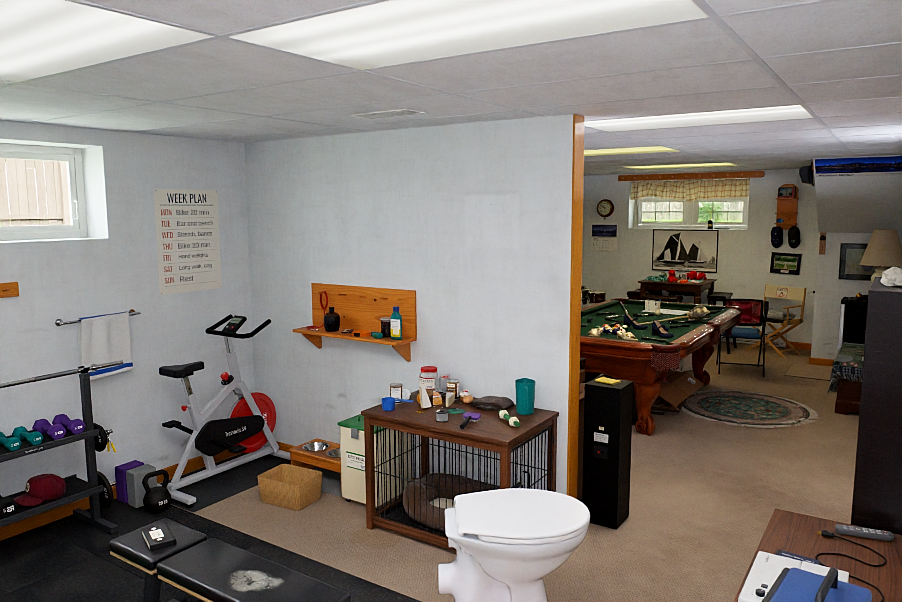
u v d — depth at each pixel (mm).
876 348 2521
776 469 4793
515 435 3423
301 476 4439
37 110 3346
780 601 1520
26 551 3672
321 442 4807
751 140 5061
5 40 1981
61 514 4076
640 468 4834
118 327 4231
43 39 1975
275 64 2347
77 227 4303
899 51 2185
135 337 4418
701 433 5576
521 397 3747
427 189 4171
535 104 3281
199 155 4725
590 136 4741
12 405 3821
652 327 5770
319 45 2083
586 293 9562
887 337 2497
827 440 5381
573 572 3452
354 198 4502
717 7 1706
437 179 4122
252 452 4917
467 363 4148
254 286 5146
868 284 7593
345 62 2326
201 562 2701
